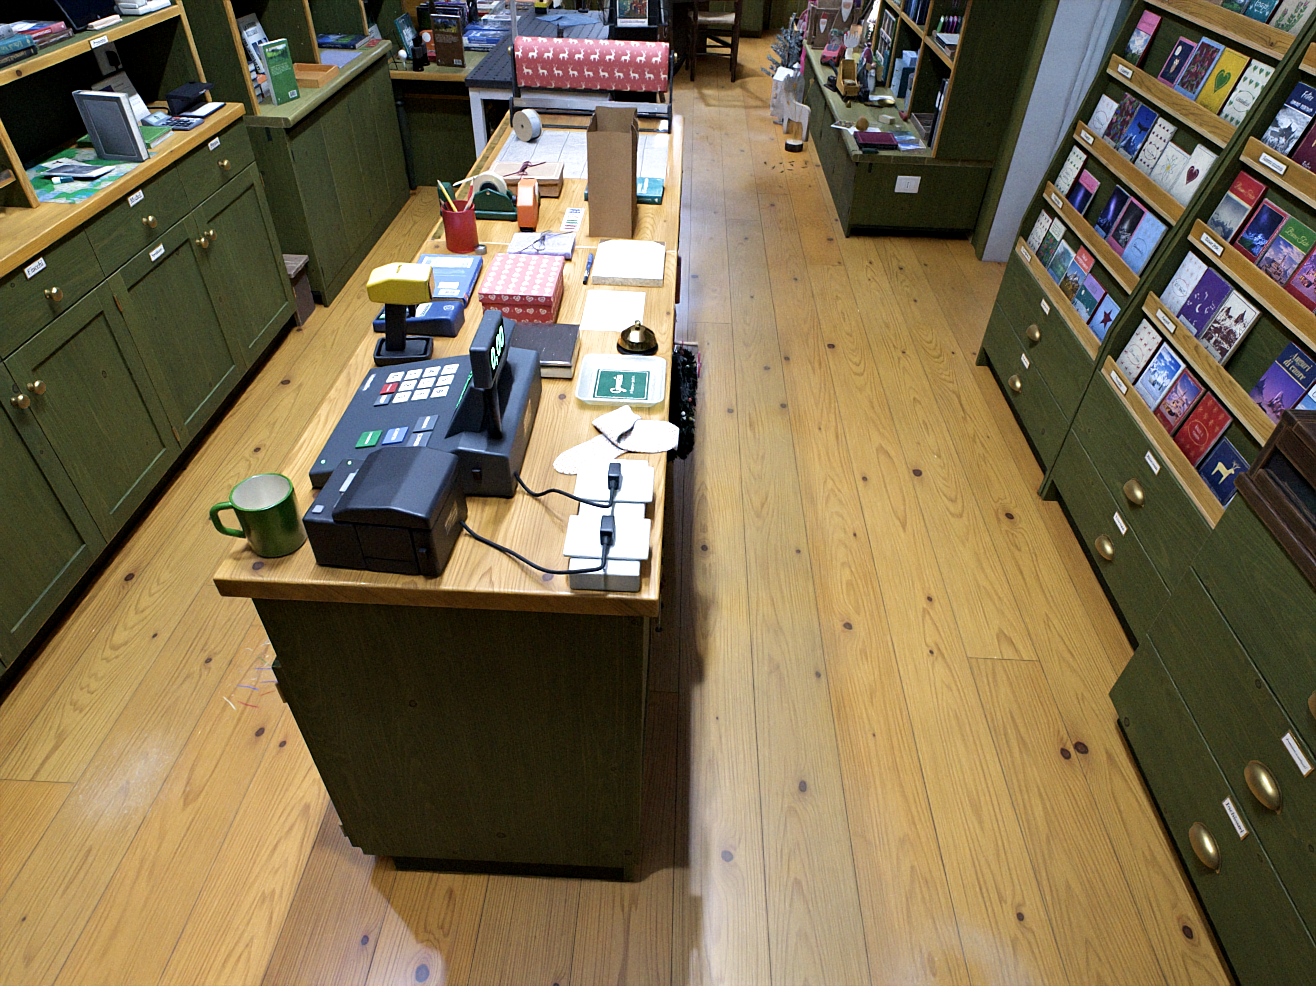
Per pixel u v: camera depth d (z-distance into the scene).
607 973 1.598
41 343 2.040
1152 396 2.202
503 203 2.077
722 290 3.871
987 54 3.779
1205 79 2.218
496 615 1.180
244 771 1.904
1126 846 1.828
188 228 2.626
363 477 1.116
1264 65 2.012
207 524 2.538
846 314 3.723
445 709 1.337
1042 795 1.917
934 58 4.394
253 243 3.045
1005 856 1.802
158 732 1.976
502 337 1.186
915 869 1.774
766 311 3.723
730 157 5.345
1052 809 1.891
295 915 1.664
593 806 1.521
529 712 1.334
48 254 2.049
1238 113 2.074
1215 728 1.625
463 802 1.530
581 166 2.428
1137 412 2.215
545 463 1.337
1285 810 1.435
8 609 1.985
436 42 4.321
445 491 1.118
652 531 1.220
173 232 2.549
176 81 2.833
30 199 2.107
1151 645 1.850
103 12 2.428
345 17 4.075
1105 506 2.344
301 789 1.874
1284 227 1.869
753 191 4.883
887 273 4.068
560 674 1.265
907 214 4.292
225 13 2.888
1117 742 2.034
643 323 1.707
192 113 2.745
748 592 2.386
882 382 3.288
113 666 2.120
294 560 1.152
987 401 3.203
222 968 1.585
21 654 2.098
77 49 2.247
